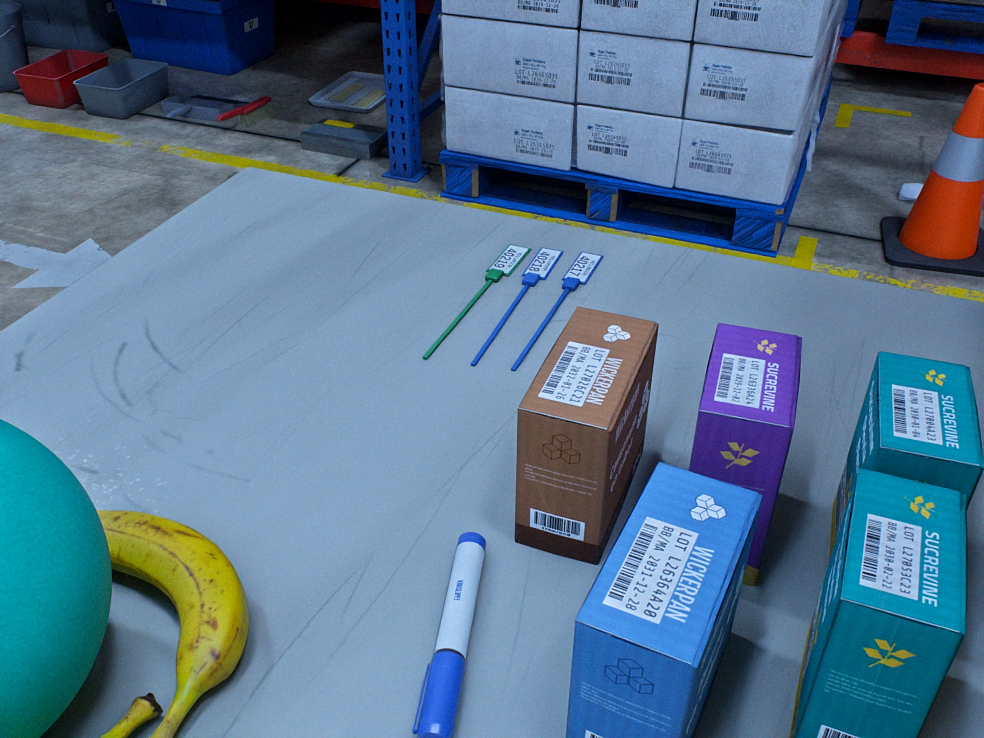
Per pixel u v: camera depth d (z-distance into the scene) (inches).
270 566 22.32
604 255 34.48
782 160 97.24
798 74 92.25
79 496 17.39
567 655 20.28
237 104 137.20
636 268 33.71
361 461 25.33
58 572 15.93
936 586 15.69
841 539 17.69
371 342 29.91
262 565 22.34
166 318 31.03
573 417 20.24
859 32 140.15
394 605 21.38
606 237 35.60
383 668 20.01
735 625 20.93
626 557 17.00
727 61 94.02
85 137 129.83
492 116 106.97
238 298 32.05
